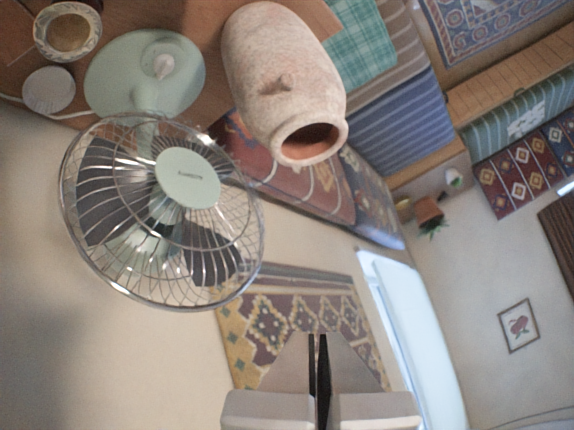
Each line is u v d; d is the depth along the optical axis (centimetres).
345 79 109.8
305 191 97.6
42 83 42.0
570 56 151.5
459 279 239.5
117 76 45.4
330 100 36.3
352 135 156.2
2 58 34.6
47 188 45.6
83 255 27.2
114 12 37.5
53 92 44.9
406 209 245.7
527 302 202.0
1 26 31.3
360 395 6.9
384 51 101.4
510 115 176.2
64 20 32.1
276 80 35.2
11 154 40.7
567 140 186.9
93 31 30.6
